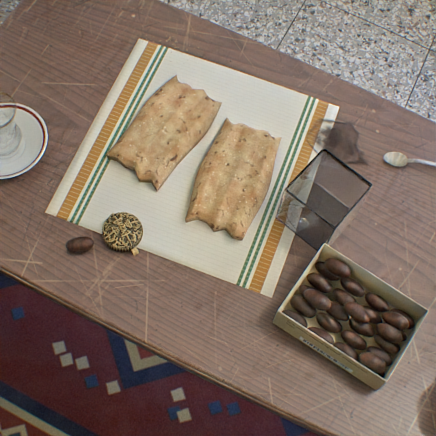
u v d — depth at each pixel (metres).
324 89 1.083
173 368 1.325
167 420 1.284
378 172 1.029
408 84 1.636
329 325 0.909
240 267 0.956
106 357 1.326
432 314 0.944
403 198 1.014
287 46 1.657
